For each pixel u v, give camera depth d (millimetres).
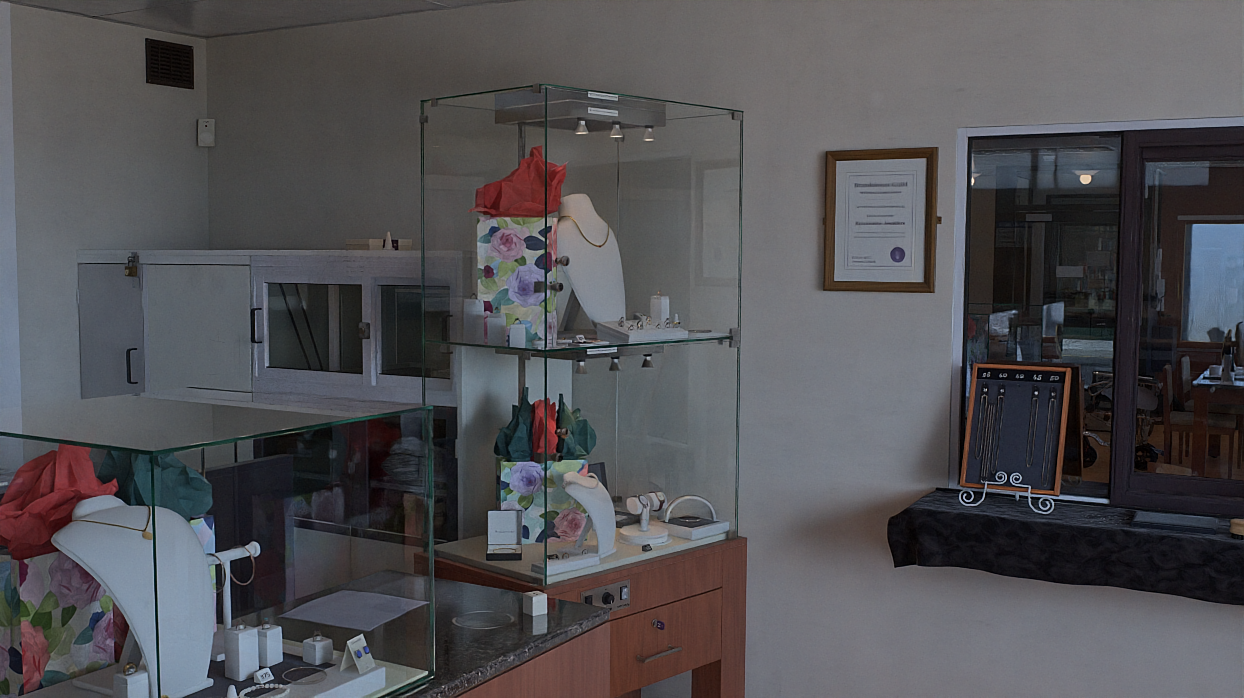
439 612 2492
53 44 4361
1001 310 3489
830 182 3656
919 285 3546
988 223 3491
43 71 4332
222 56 4913
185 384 4236
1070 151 3366
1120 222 3303
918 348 3576
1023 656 3481
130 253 4332
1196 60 3157
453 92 4351
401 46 4454
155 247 4790
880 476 3659
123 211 4653
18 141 4262
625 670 3317
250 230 4897
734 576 3635
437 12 4363
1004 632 3504
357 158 4593
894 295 3602
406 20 4435
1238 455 3242
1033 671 3470
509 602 2568
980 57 3432
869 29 3585
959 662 3576
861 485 3691
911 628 3642
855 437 3691
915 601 3630
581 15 4068
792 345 3772
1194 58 3159
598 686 2513
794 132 3723
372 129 4547
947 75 3481
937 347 3548
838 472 3725
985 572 3521
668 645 3438
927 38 3502
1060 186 3386
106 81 4560
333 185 4661
